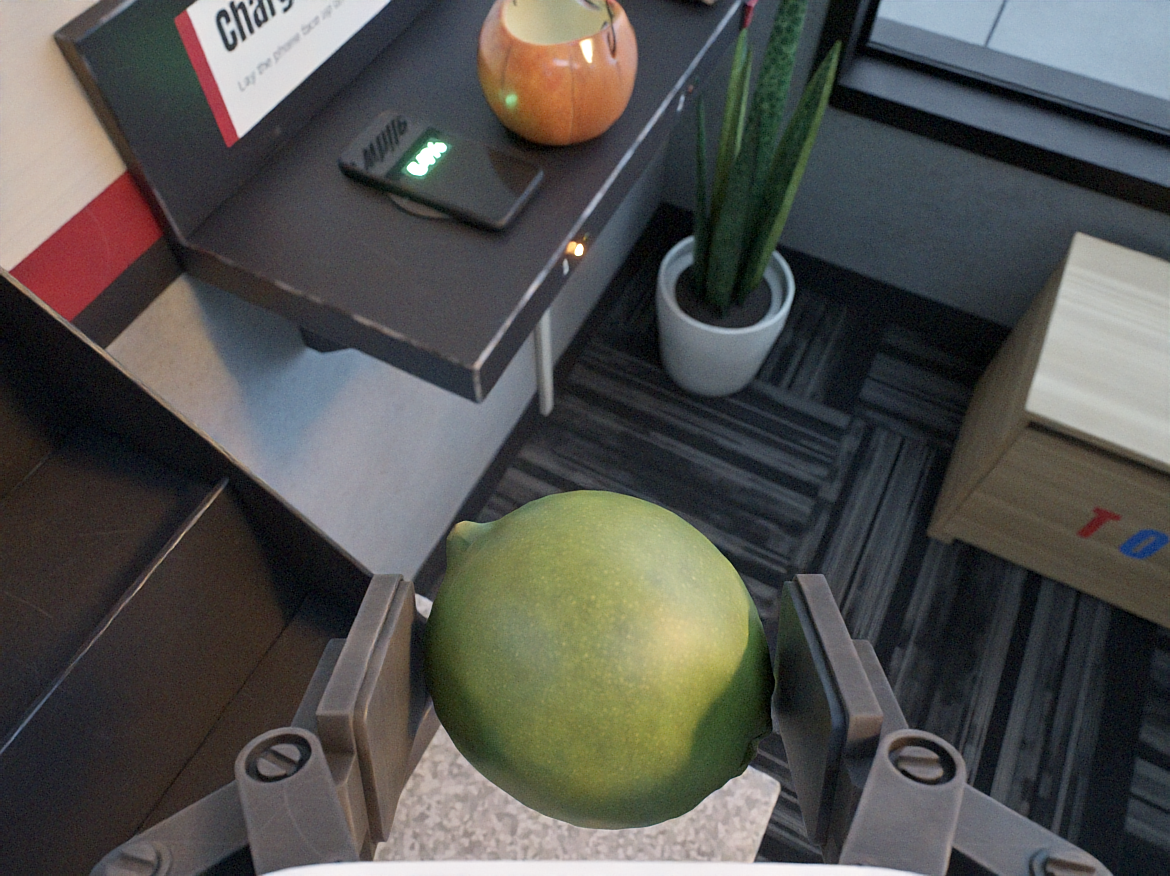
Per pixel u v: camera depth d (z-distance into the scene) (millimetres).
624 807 148
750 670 152
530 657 144
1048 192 1426
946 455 1639
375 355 621
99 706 376
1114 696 1402
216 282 652
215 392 757
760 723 160
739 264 1540
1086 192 1396
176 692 427
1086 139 1370
